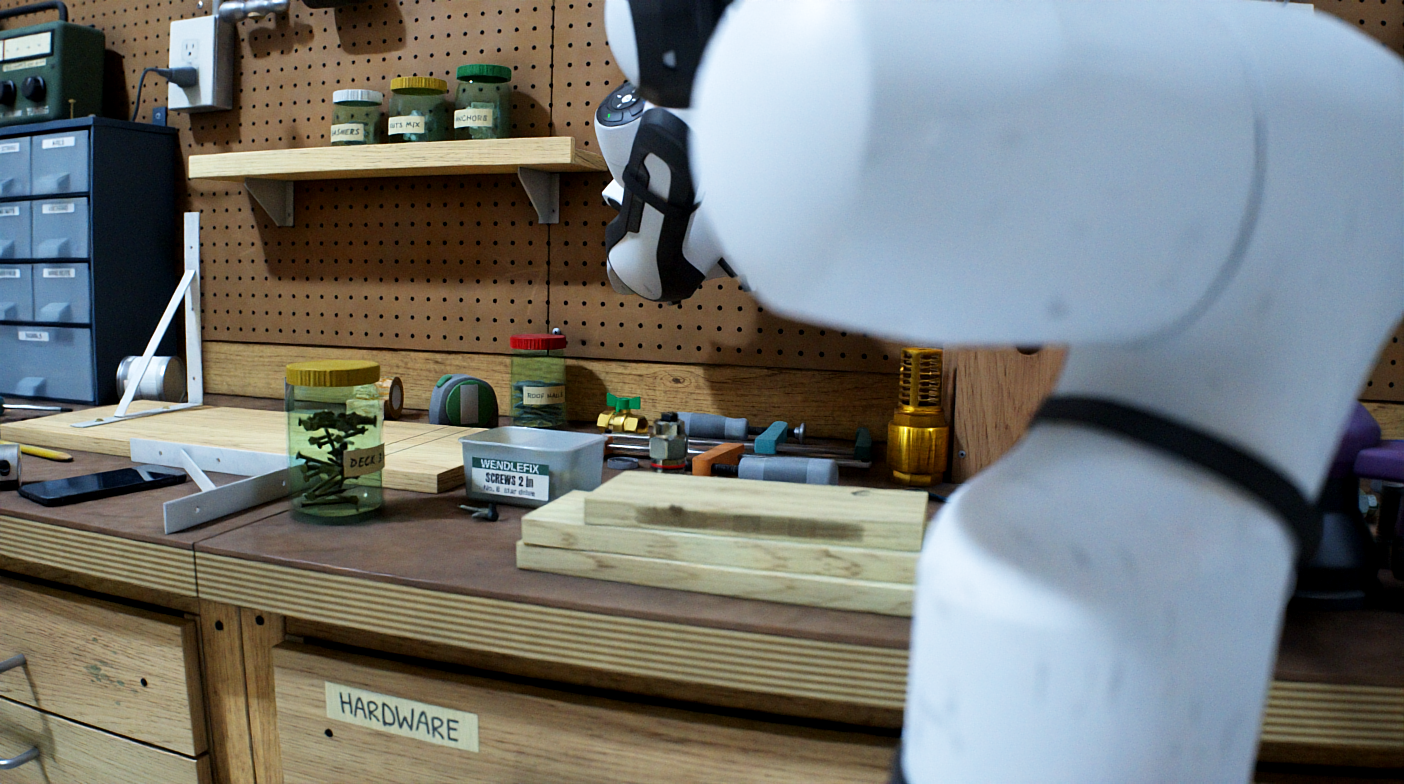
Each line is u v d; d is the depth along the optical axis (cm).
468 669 97.4
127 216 138.5
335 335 141.4
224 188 144.6
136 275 141.1
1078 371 32.6
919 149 21.5
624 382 129.8
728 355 125.1
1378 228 25.1
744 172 23.5
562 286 130.4
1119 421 28.7
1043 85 21.6
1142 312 25.6
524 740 68.5
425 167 121.6
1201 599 24.7
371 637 73.8
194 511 76.8
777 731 63.6
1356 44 26.1
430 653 72.4
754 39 23.2
